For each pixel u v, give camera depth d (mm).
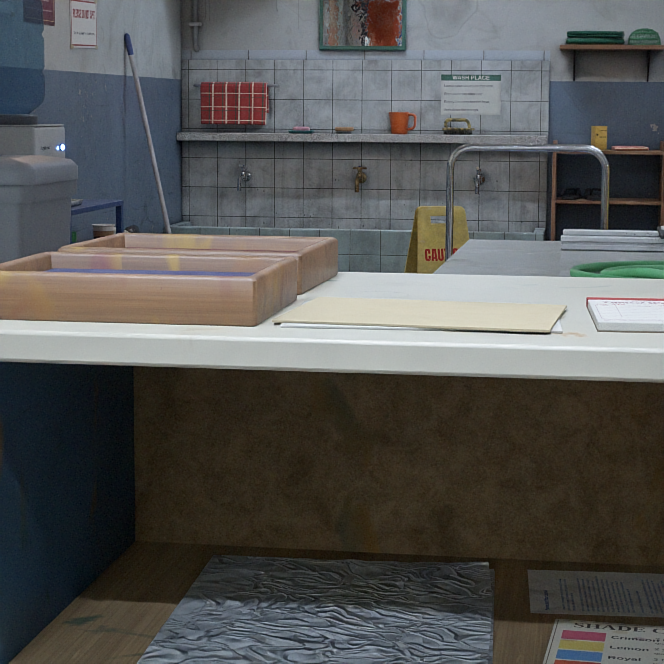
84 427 1361
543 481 1461
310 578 1383
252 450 1499
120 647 1225
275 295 1159
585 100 7992
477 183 7952
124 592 1364
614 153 7699
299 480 1496
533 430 1456
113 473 1450
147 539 1527
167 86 8009
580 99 7995
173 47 8103
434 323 1090
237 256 1247
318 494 1495
